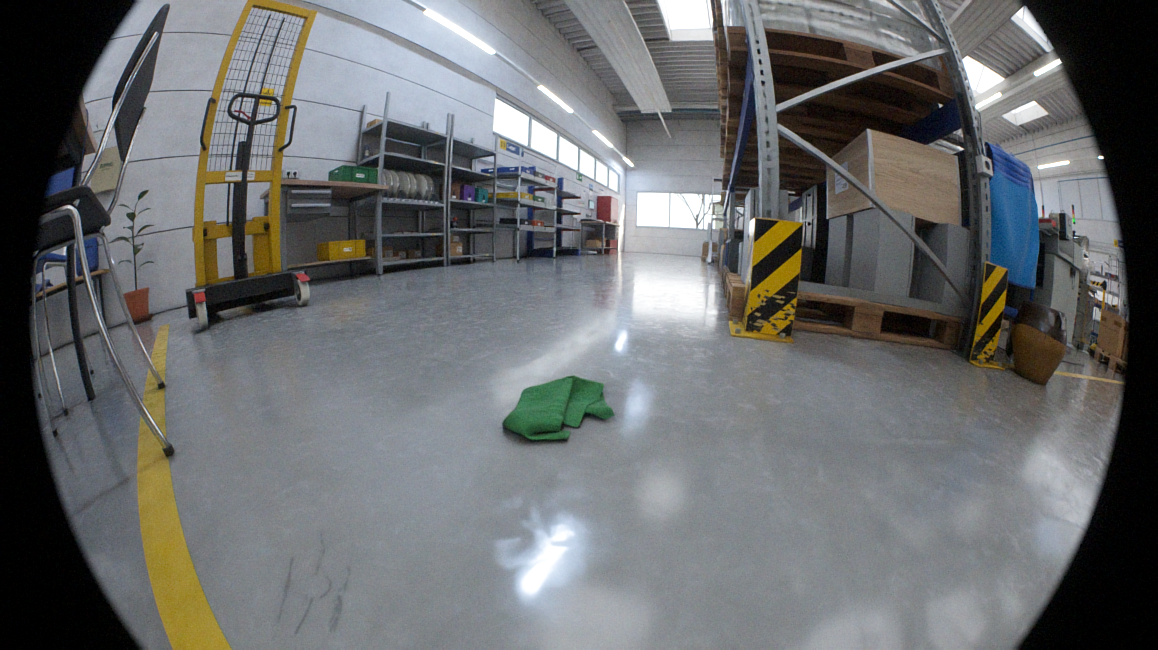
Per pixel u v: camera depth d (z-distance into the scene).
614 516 0.314
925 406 0.456
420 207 3.614
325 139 2.457
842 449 0.386
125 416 0.200
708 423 0.503
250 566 0.148
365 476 0.335
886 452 0.352
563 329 1.072
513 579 0.230
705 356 0.831
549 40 5.904
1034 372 0.371
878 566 0.176
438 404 0.544
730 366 0.758
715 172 11.154
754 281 1.008
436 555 0.244
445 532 0.275
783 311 0.987
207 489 0.205
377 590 0.188
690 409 0.553
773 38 0.909
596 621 0.190
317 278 2.749
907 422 0.417
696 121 10.915
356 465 0.351
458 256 4.088
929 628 0.074
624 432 0.484
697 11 5.389
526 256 6.597
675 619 0.187
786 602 0.179
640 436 0.473
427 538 0.262
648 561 0.252
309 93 2.080
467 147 4.011
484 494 0.339
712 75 7.813
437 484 0.346
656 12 5.225
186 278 1.401
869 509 0.256
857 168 1.071
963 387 0.497
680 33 6.067
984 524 0.132
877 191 0.951
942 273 0.753
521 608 0.200
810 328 1.112
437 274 2.896
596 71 8.381
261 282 1.193
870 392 0.563
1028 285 0.507
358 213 3.043
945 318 0.824
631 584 0.227
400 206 3.346
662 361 0.794
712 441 0.451
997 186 0.523
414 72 3.215
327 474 0.320
